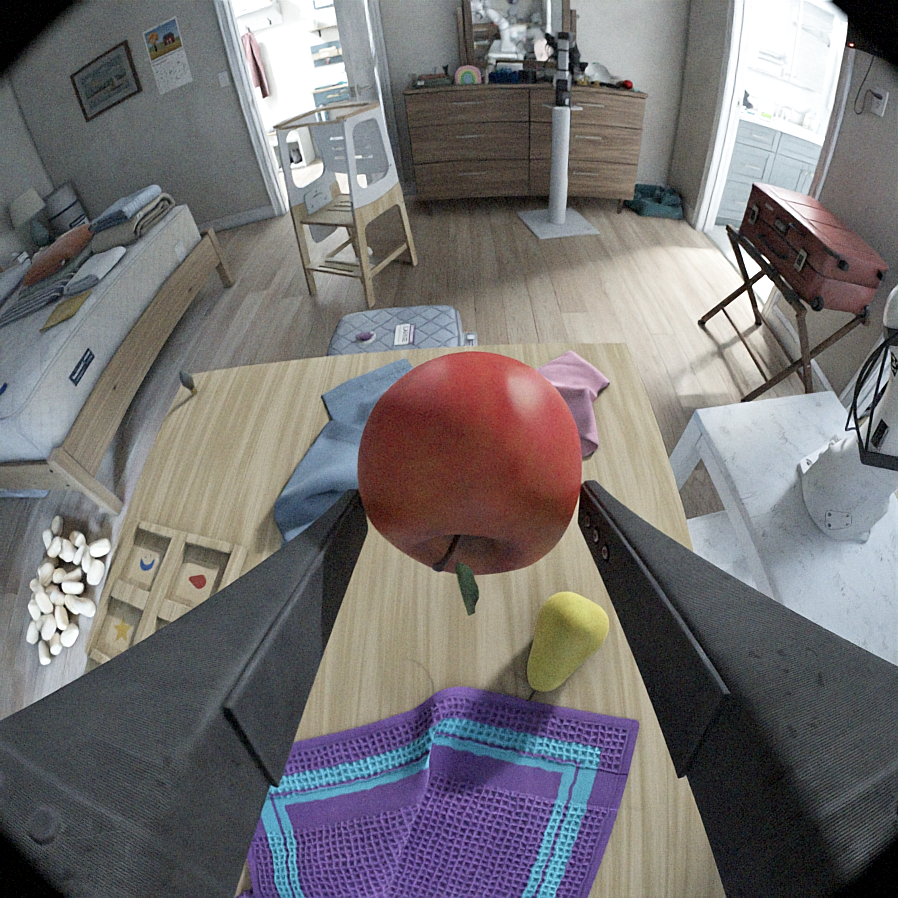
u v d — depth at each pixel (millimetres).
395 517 92
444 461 86
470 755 324
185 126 2102
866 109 684
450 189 2312
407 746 326
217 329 2002
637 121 1846
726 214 2216
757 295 1867
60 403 1103
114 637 391
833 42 1170
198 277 1903
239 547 447
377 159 1609
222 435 569
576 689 353
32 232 1952
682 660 51
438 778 312
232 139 2270
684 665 51
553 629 336
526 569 428
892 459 359
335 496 481
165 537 465
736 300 1844
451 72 2016
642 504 457
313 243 2446
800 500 535
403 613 411
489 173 2218
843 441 485
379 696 363
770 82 1671
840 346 1246
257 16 2374
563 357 592
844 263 837
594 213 2435
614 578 85
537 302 1871
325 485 470
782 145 1703
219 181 2531
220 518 489
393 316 1548
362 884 234
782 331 1625
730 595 57
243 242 2638
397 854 256
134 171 2291
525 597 411
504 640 388
